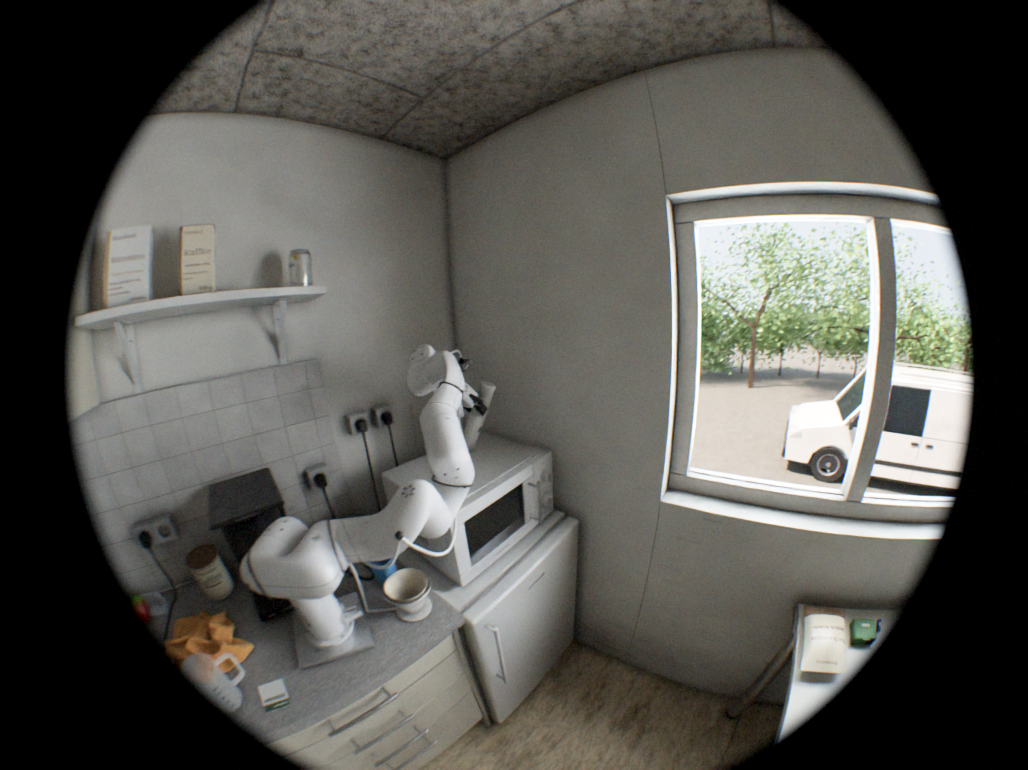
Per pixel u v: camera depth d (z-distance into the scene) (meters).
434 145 1.045
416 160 1.070
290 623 0.495
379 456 1.073
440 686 0.591
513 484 0.874
